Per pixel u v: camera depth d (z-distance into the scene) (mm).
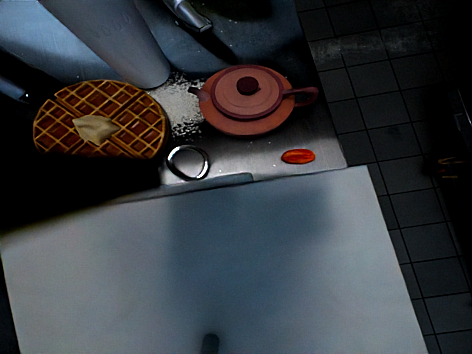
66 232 128
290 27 222
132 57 170
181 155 220
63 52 232
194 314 121
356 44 1126
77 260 126
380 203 1074
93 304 124
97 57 230
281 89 175
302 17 1148
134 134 205
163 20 229
